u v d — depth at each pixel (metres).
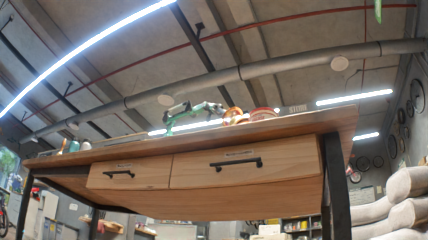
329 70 4.464
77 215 3.446
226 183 0.645
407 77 3.642
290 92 5.159
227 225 4.604
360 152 6.100
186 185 0.690
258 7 3.481
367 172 5.696
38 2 3.078
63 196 3.877
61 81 5.148
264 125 0.648
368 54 2.965
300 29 3.744
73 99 5.795
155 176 0.752
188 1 3.459
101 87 4.947
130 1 3.418
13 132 6.994
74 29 3.815
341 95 5.057
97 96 5.124
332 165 0.567
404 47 2.677
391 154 5.159
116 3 3.427
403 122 4.099
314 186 0.636
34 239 3.077
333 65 3.164
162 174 0.746
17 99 4.860
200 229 6.698
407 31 3.076
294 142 0.630
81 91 5.491
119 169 0.836
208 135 0.704
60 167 1.069
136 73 4.928
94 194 1.491
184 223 6.938
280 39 3.988
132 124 6.072
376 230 1.674
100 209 1.757
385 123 5.623
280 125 0.628
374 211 1.792
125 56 4.506
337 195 0.520
